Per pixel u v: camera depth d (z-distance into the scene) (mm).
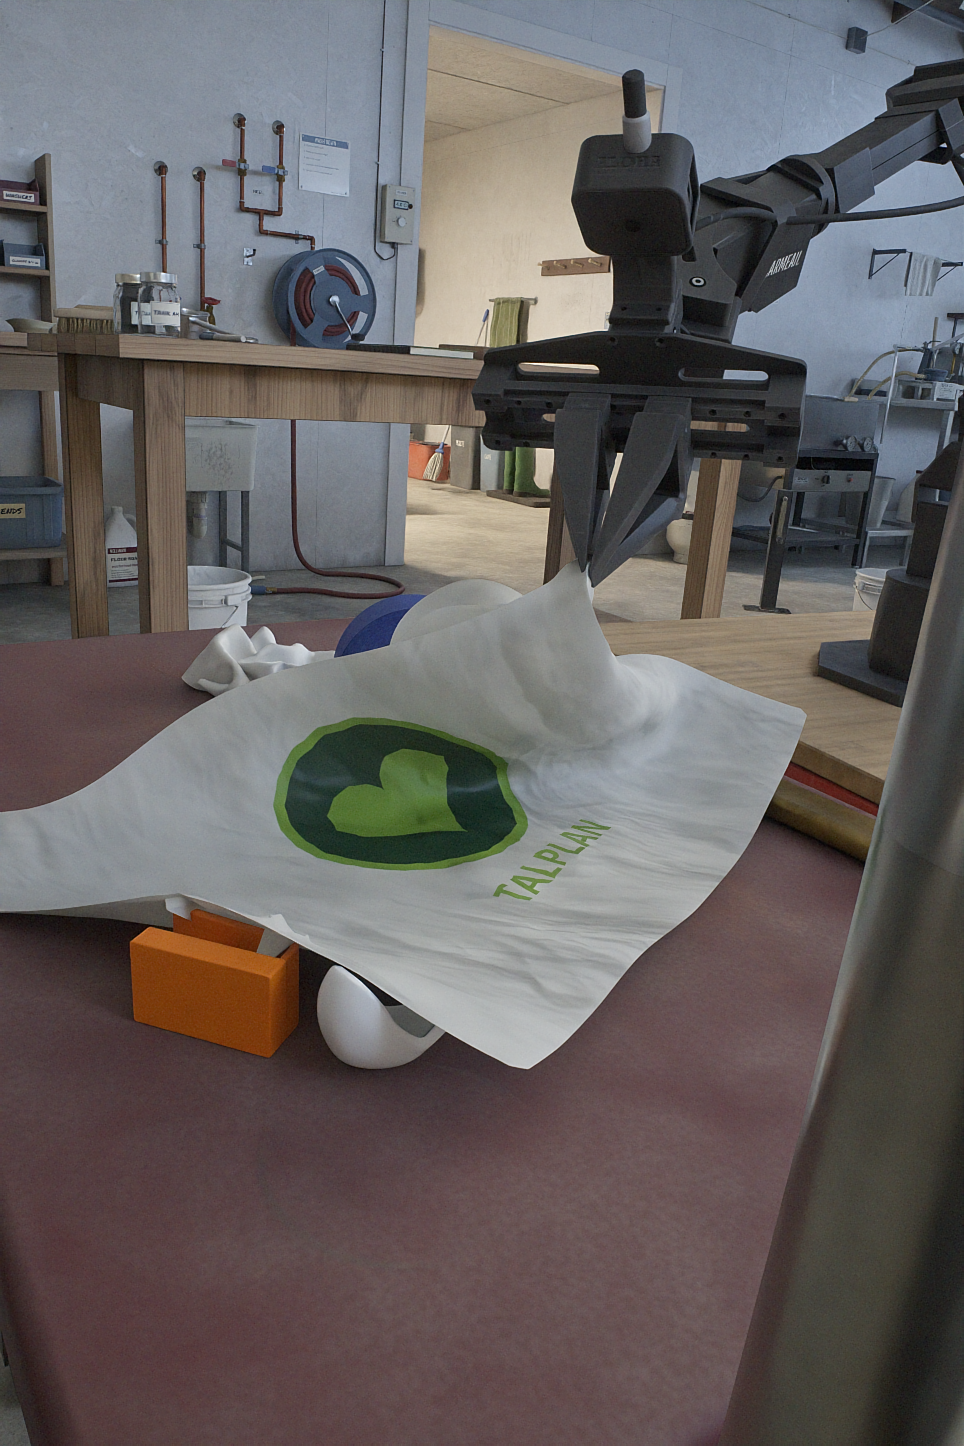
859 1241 98
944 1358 98
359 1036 303
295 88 3766
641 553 5392
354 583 4171
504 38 4124
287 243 3929
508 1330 236
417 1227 264
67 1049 320
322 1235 259
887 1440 102
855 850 489
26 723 592
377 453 4407
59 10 3288
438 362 1893
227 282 3855
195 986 324
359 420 1923
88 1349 223
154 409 1695
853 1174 98
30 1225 254
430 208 8346
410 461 8265
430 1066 326
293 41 3709
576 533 437
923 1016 90
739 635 951
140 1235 254
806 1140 106
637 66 4490
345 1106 306
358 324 4184
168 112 3562
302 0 3681
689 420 459
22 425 3625
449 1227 264
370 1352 228
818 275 5474
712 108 4785
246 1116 298
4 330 3500
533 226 7271
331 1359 226
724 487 2449
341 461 4329
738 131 4906
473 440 7614
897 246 5735
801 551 5815
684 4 4533
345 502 4397
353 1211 267
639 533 451
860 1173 97
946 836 87
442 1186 278
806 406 4940
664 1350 233
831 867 485
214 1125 294
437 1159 287
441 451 7970
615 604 4134
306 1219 263
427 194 8358
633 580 4664
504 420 508
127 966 367
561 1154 293
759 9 4755
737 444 472
